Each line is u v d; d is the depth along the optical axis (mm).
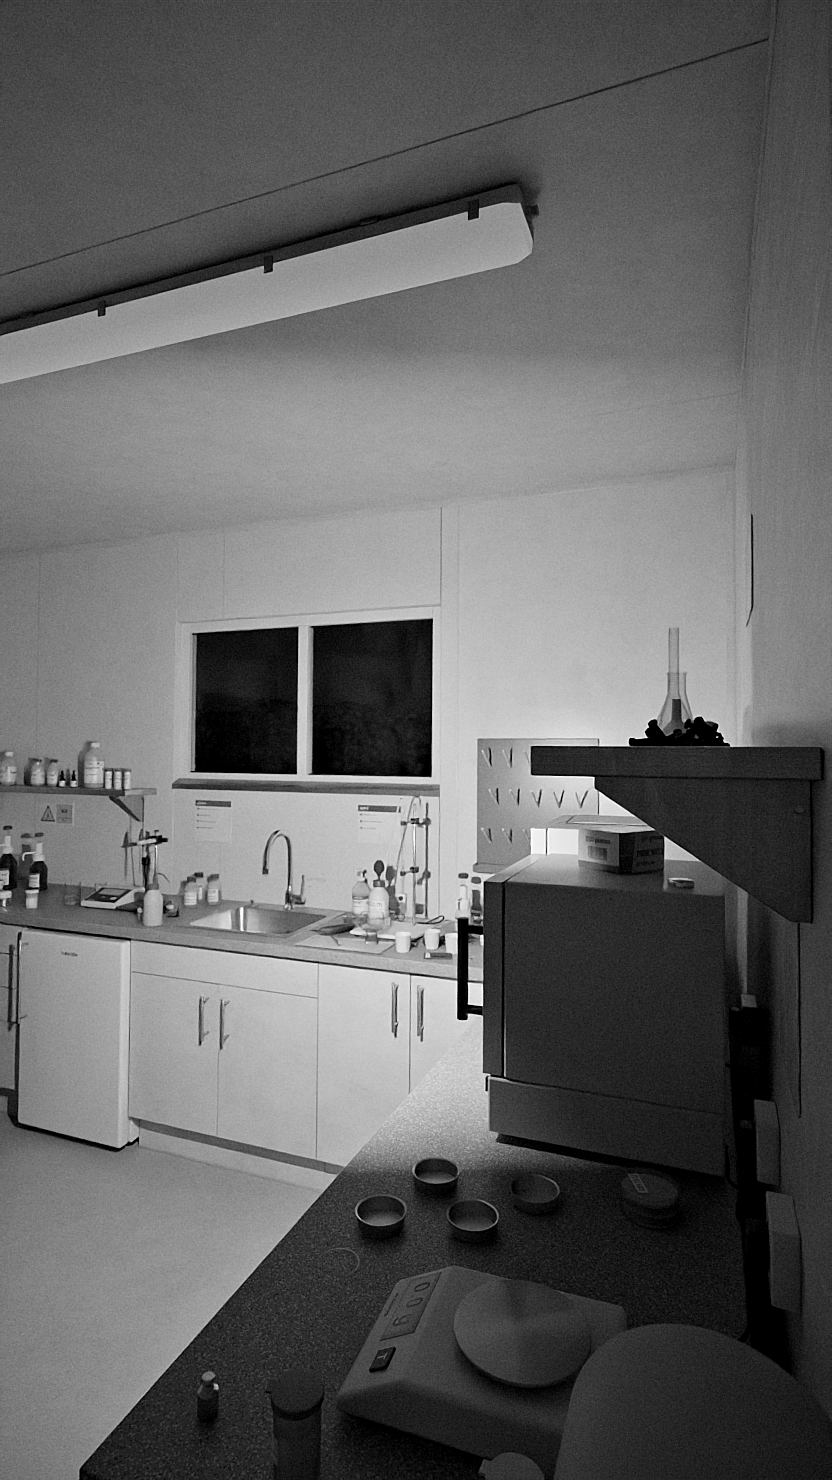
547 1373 754
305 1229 1099
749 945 1877
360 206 1493
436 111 1270
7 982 3234
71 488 3121
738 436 2477
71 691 3971
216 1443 758
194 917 3142
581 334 1945
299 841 3447
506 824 3082
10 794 4112
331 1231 1095
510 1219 1126
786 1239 828
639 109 1263
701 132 1309
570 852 1793
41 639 4058
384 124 1297
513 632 3105
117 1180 2800
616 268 1678
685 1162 1232
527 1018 1333
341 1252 1049
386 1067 2582
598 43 1146
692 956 1236
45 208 1504
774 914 1153
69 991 3055
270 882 3498
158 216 1525
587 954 1298
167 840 3389
